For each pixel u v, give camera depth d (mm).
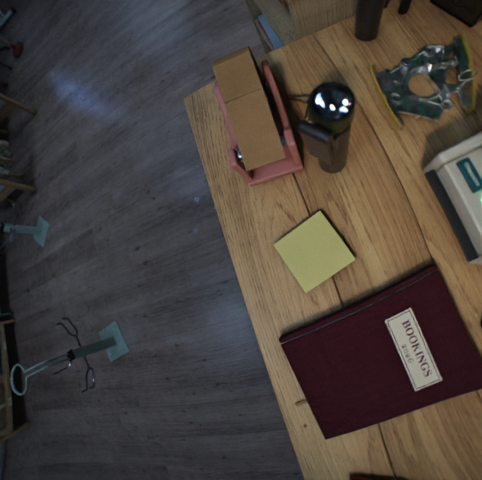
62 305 1540
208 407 1117
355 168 310
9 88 2257
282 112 296
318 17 360
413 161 286
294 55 353
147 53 1503
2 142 1619
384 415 253
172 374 1199
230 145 373
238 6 1294
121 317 1339
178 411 1170
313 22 369
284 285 328
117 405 1311
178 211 1268
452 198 230
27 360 1673
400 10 297
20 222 1851
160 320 1248
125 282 1348
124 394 1297
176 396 1181
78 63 1811
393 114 287
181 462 1138
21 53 2243
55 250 1613
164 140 1348
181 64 1379
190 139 1289
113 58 1634
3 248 1937
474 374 226
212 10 1358
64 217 1604
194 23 1394
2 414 1527
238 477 1028
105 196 1466
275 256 335
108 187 1465
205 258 1193
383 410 254
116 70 1596
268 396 1030
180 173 1287
